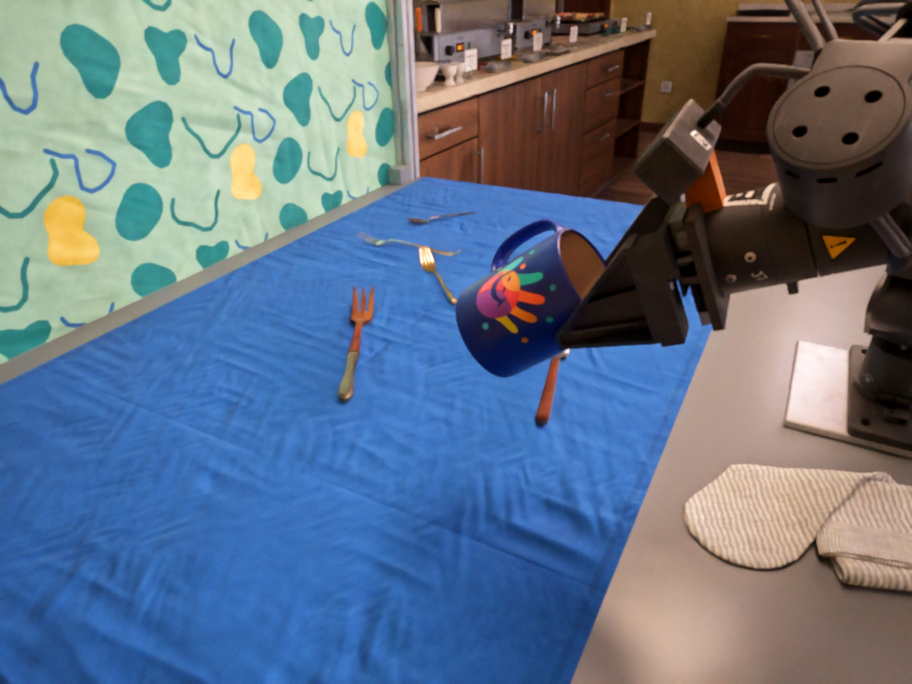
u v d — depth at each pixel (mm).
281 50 1120
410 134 1465
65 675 448
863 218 327
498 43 2643
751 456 634
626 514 569
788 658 448
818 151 302
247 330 883
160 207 977
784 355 797
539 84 2633
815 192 316
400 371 783
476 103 2219
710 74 5008
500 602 492
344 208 1343
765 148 4665
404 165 1497
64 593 509
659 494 591
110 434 686
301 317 914
